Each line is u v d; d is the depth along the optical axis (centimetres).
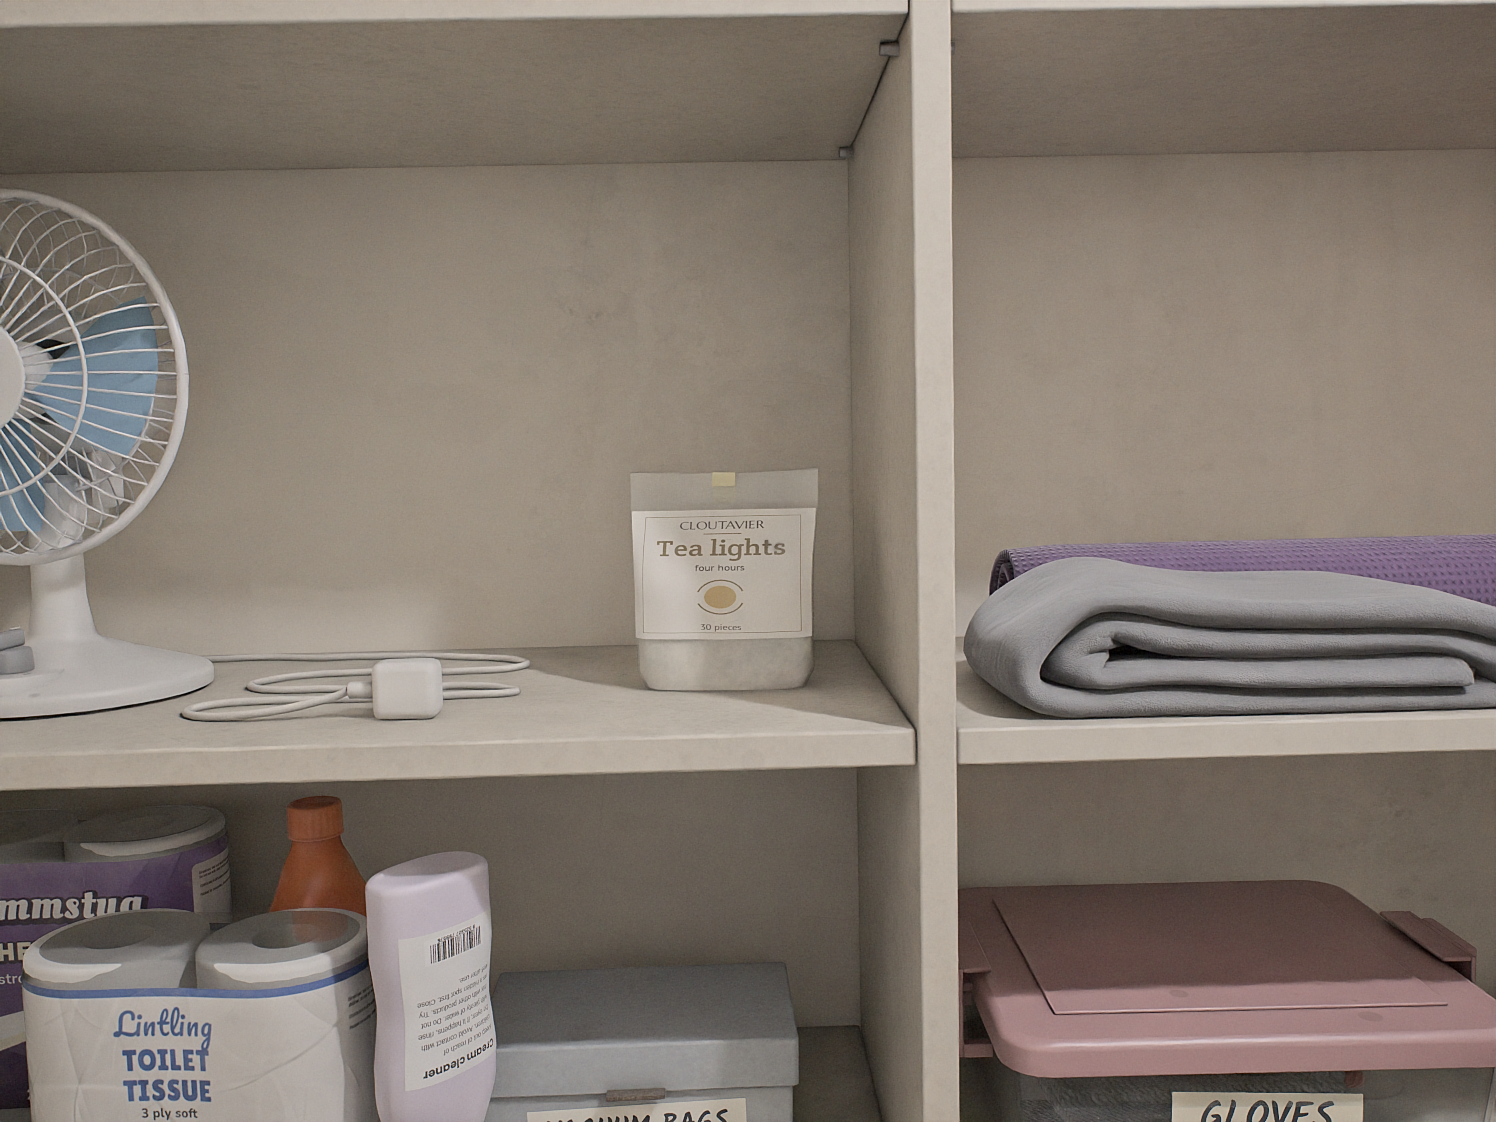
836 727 74.5
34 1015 77.8
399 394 106.4
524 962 110.8
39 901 93.6
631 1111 88.0
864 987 107.5
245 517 106.9
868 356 93.6
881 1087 96.5
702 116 90.5
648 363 106.6
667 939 110.9
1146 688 75.7
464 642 108.3
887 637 86.4
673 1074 87.5
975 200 106.1
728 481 88.3
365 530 107.3
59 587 88.8
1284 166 106.5
